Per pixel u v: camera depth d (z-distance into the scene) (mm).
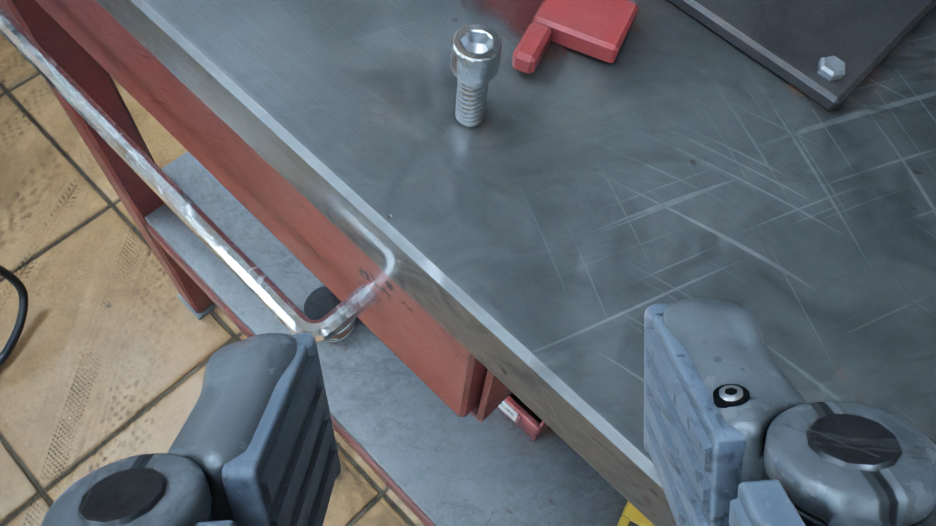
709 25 336
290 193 371
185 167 999
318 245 395
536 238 283
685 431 85
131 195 916
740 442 74
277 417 84
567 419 269
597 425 254
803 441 71
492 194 291
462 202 289
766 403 77
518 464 843
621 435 250
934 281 285
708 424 76
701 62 330
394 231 282
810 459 68
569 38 321
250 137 331
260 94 307
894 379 265
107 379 1165
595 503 828
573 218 288
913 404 261
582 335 266
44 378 1160
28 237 1271
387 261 302
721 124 314
